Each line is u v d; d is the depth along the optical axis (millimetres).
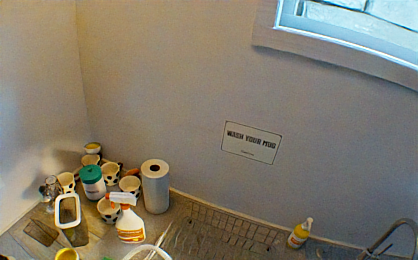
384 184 618
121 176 1068
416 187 567
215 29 628
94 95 962
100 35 797
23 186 750
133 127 949
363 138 591
